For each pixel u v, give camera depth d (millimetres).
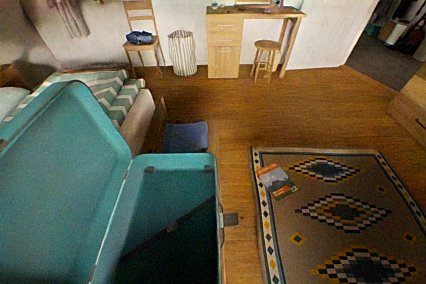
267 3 1967
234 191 1183
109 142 580
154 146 865
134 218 601
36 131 334
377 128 1590
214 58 2033
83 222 447
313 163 1323
